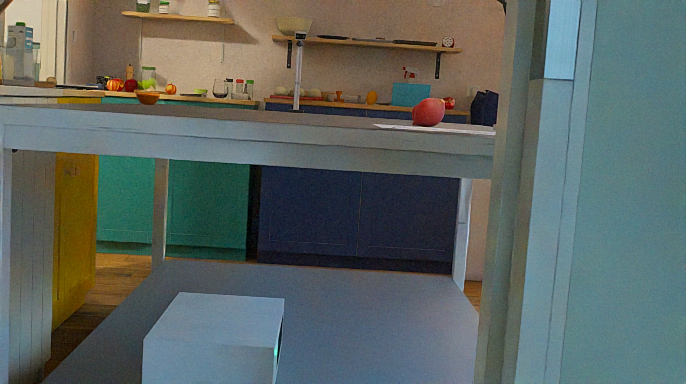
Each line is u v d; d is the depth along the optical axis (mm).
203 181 4322
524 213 695
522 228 698
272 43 4699
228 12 4668
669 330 693
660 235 683
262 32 4689
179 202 4330
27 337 2182
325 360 2057
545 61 662
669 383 699
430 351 2194
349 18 4700
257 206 4806
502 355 737
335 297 2739
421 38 4731
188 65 4693
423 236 4372
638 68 666
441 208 4358
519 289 696
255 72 4714
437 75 4754
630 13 660
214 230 4355
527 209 686
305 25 4511
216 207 4341
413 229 4365
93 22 4642
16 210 2039
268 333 1822
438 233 4373
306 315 2481
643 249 684
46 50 4125
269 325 1887
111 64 4674
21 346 2137
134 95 4233
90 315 3149
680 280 688
